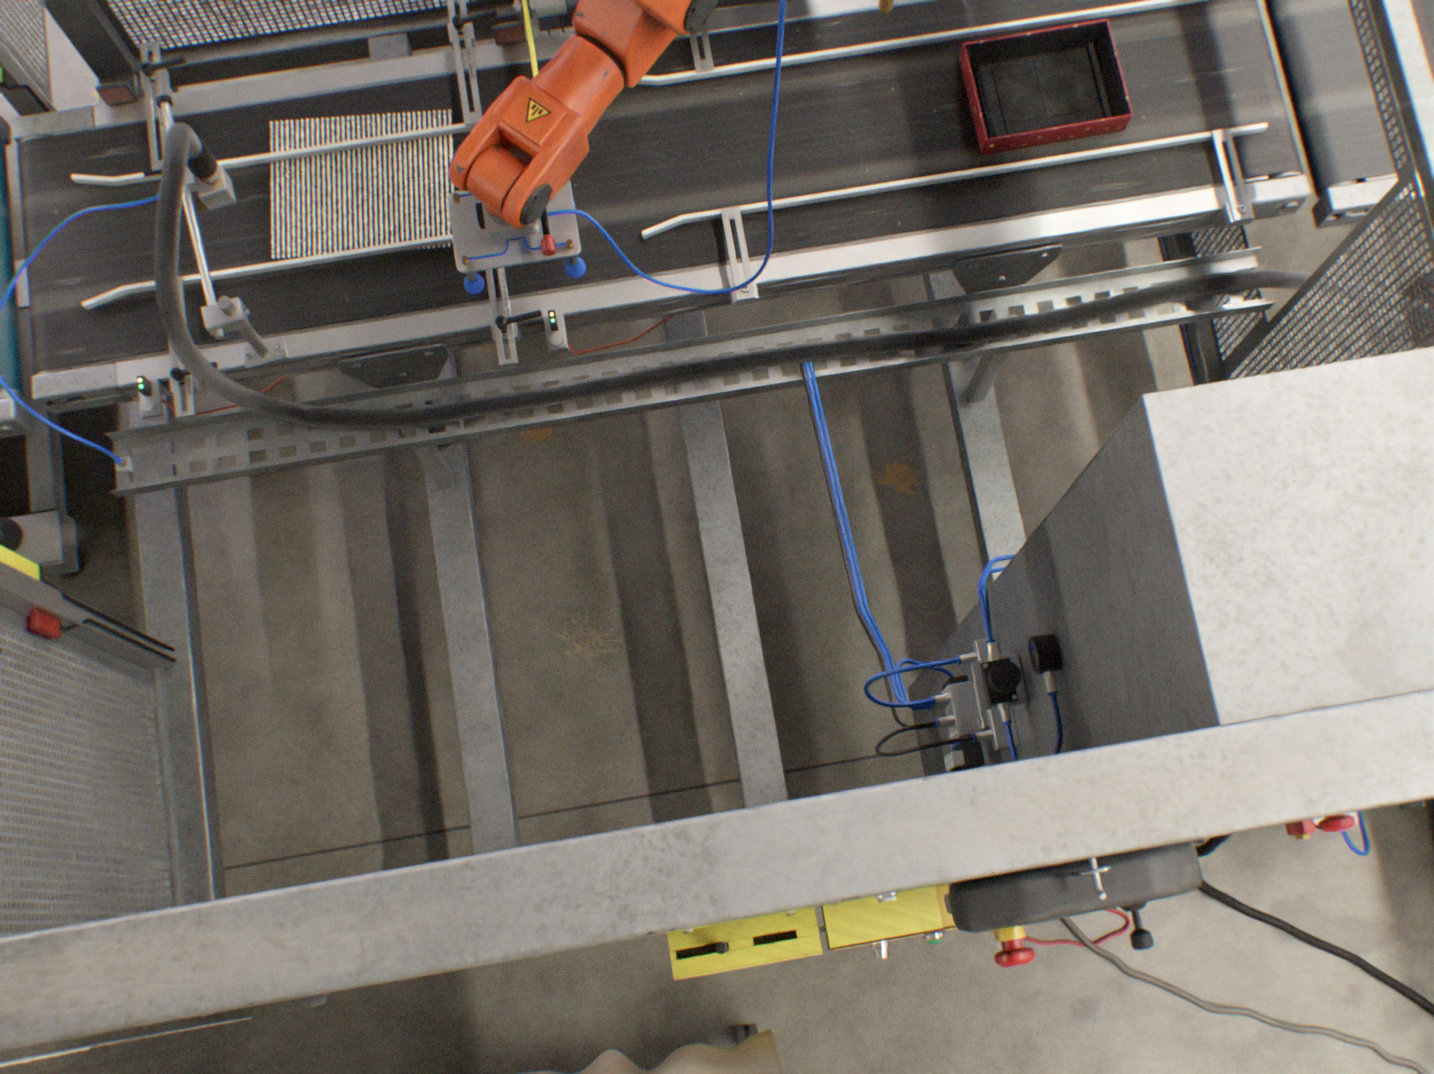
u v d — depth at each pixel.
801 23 2.739
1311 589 1.295
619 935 1.214
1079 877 1.562
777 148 2.688
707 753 3.337
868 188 2.649
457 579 3.060
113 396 2.638
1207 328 3.176
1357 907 3.272
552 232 2.321
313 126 2.690
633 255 2.645
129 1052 3.202
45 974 1.206
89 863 2.544
